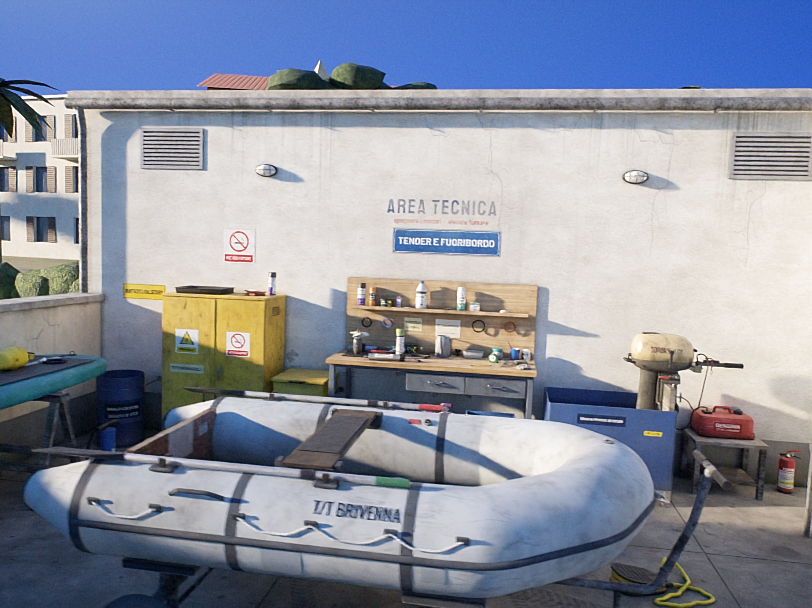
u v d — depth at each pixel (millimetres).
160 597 2582
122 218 5802
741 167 4927
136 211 5774
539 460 3095
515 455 3199
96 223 5847
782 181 4899
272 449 3496
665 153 5018
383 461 3402
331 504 2366
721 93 4873
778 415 5037
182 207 5700
